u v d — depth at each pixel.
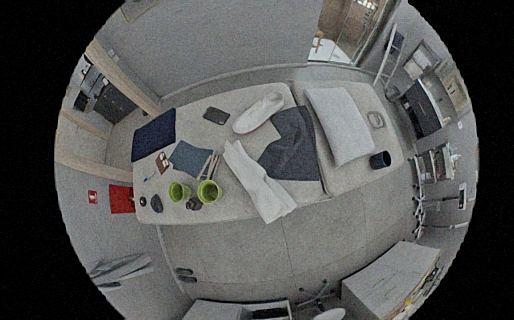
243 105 0.632
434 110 0.505
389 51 0.868
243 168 0.477
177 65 1.015
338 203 1.107
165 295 0.511
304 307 0.795
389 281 0.402
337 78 1.486
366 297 0.404
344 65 1.520
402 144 1.254
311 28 0.890
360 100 0.653
